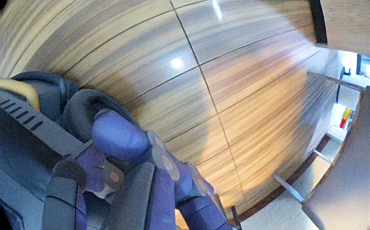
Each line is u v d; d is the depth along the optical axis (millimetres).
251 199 746
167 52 274
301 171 853
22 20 94
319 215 297
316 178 715
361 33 153
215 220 55
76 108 135
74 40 193
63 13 154
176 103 324
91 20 191
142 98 295
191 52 289
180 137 364
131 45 244
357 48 202
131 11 215
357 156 206
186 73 304
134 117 305
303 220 520
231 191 584
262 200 843
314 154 891
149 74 280
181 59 289
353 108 585
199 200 65
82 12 175
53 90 125
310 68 451
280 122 493
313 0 299
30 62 155
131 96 285
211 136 396
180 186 66
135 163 56
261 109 423
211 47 297
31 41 137
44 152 55
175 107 327
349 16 167
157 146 67
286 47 364
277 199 787
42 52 165
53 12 140
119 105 263
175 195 66
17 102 60
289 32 346
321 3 252
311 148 843
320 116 681
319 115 665
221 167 471
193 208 61
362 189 142
